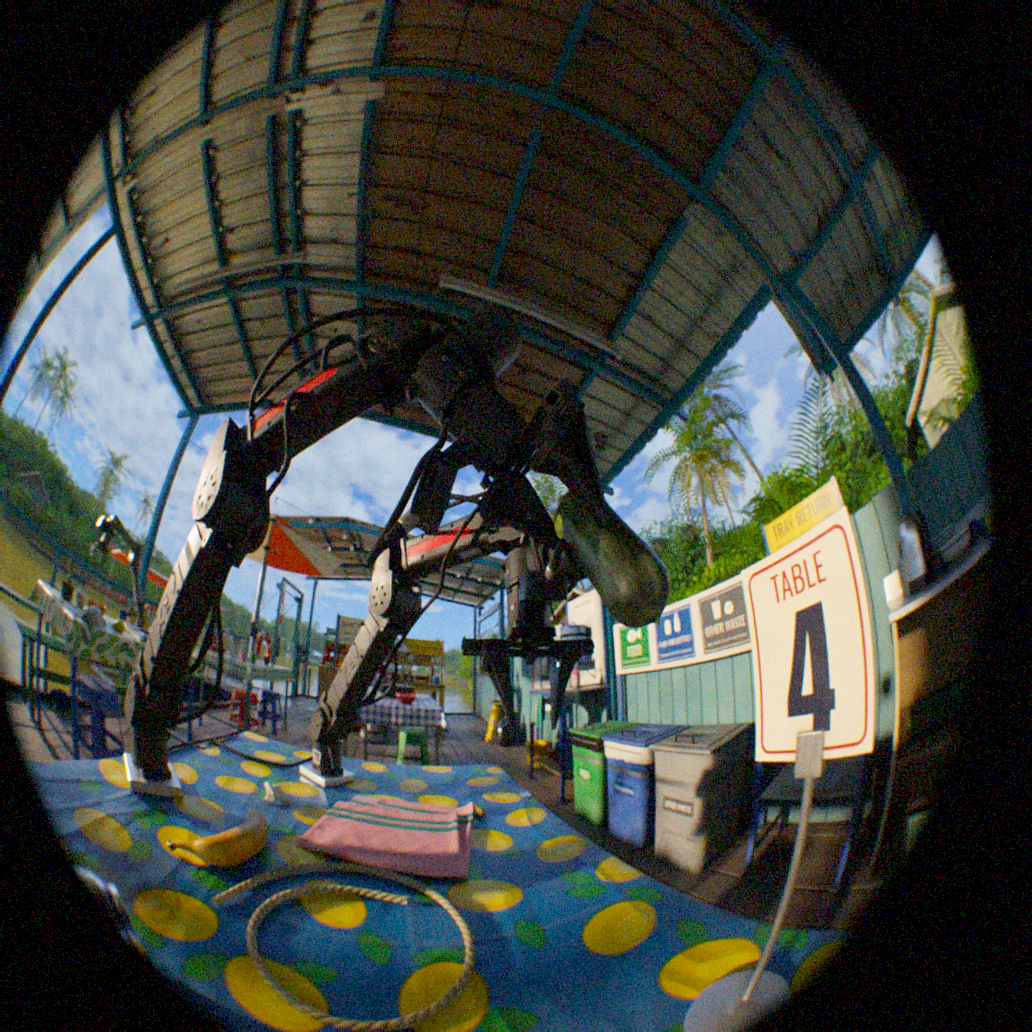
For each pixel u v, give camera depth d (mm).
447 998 57
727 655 1279
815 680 63
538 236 1355
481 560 5253
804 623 76
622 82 508
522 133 873
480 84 631
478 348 243
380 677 486
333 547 5606
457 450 237
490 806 422
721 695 1249
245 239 1143
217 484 215
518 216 1285
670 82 407
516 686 4479
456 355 251
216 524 216
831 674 55
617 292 1536
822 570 70
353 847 233
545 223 1301
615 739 1383
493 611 6031
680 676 1606
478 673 6829
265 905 85
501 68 570
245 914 65
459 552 455
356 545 5834
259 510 245
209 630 228
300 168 917
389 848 252
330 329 1965
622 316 1636
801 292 721
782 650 86
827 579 66
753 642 105
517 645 340
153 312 1047
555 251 1413
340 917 118
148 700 148
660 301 1490
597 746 1529
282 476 245
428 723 1743
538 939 120
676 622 1661
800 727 63
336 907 128
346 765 535
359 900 149
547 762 2291
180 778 178
